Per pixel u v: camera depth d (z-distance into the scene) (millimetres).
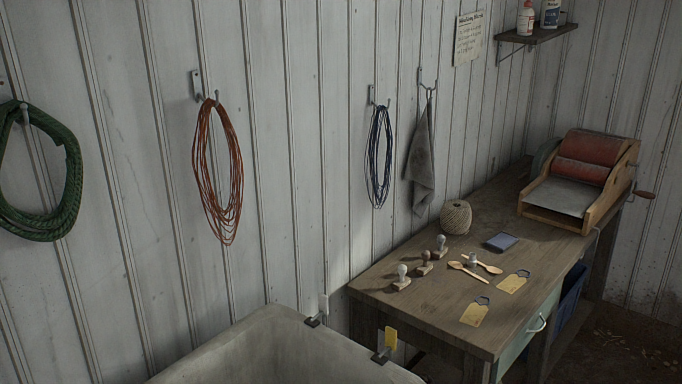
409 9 1683
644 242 2528
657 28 2211
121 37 1009
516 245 1962
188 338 1344
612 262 2660
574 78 2478
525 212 2140
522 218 2135
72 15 932
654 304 2600
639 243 2548
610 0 2282
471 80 2117
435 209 2190
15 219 907
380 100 1696
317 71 1441
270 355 1361
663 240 2476
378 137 1639
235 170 1232
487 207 2218
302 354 1320
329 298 1768
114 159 1064
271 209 1448
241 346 1281
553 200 2087
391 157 1728
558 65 2503
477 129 2289
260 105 1318
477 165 2376
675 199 2386
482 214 2167
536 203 2067
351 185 1690
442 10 1824
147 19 1034
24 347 1027
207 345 1229
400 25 1664
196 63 1148
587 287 2787
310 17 1368
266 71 1304
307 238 1601
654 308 2603
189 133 1182
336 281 1780
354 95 1589
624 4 2255
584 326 2748
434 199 2159
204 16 1132
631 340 2697
